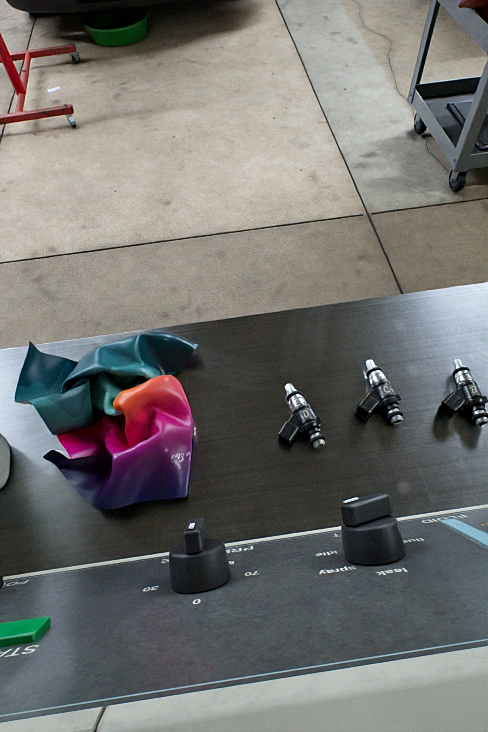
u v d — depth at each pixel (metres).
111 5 2.600
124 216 1.946
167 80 2.573
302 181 2.008
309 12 2.959
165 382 0.373
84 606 0.217
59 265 1.805
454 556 0.213
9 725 0.132
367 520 0.226
